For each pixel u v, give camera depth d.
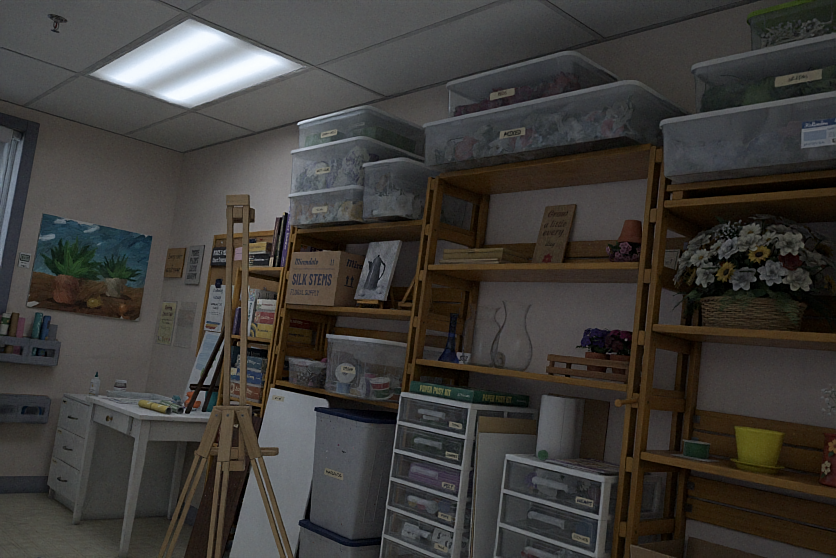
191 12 2.949
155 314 5.192
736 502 2.115
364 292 3.160
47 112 4.694
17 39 3.486
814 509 1.967
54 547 3.633
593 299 2.604
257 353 3.893
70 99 4.346
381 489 2.797
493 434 2.473
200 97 4.014
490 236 3.010
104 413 3.971
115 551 3.693
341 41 3.051
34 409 4.666
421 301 2.798
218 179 4.852
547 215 2.788
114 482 4.307
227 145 4.836
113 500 4.304
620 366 2.175
